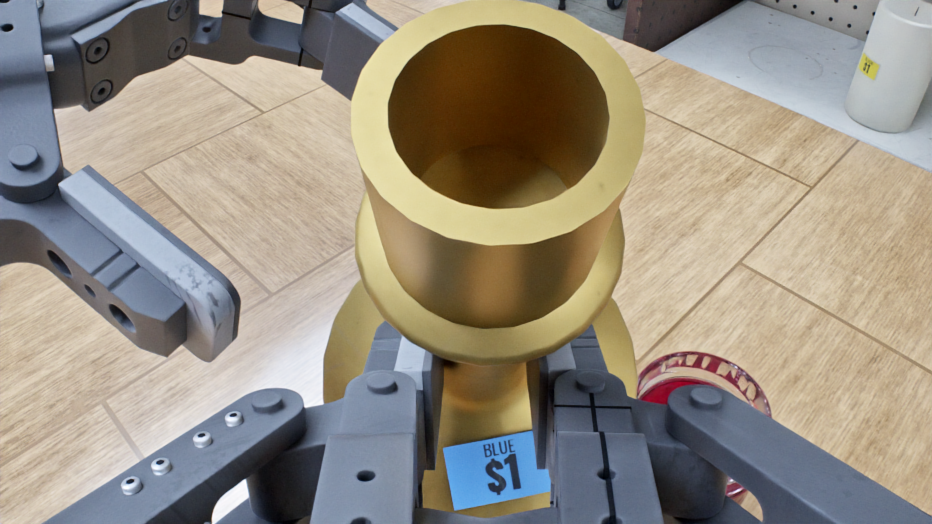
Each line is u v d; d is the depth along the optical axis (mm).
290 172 553
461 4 85
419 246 79
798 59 777
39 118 119
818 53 789
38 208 115
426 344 102
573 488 84
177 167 561
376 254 105
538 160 108
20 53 119
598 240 86
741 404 110
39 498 345
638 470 87
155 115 623
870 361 407
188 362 413
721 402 111
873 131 666
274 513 113
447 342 101
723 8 877
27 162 111
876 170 551
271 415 109
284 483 111
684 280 459
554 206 74
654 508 81
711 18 865
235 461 99
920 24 582
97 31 137
